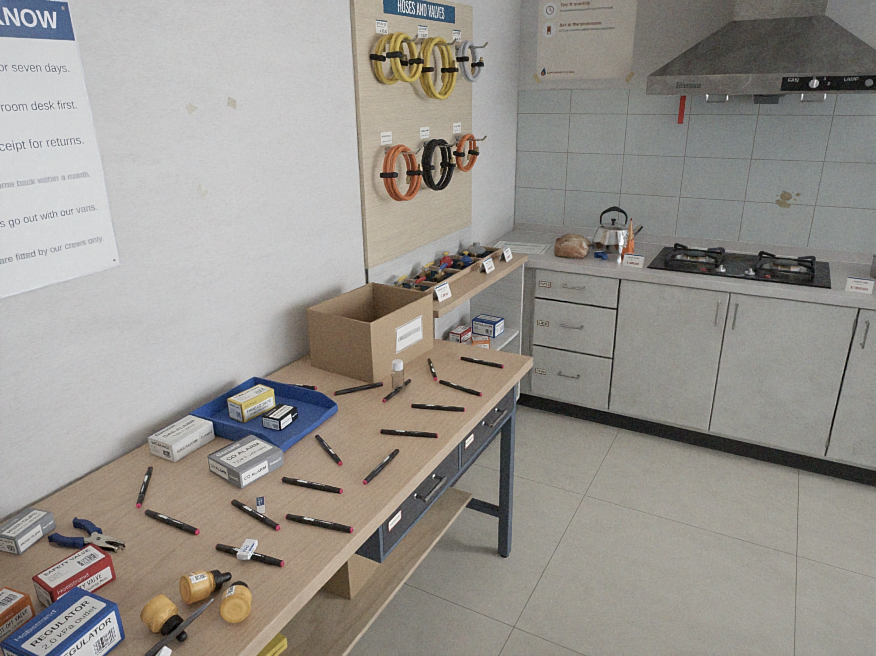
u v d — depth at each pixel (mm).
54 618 1019
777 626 2073
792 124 2926
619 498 2715
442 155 2730
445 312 2395
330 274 2270
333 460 1569
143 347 1631
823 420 2725
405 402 1848
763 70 2510
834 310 2573
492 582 2271
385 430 1678
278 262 2023
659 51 3097
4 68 1245
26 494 1424
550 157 3510
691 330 2871
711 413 3152
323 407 1814
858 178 2871
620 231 3170
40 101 1313
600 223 3234
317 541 1292
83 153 1408
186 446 1593
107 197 1474
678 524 2552
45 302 1393
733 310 2757
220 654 1039
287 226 2033
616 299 2992
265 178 1915
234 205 1824
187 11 1590
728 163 3101
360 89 2221
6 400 1353
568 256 3122
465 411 1792
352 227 2342
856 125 2814
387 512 1405
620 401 3147
